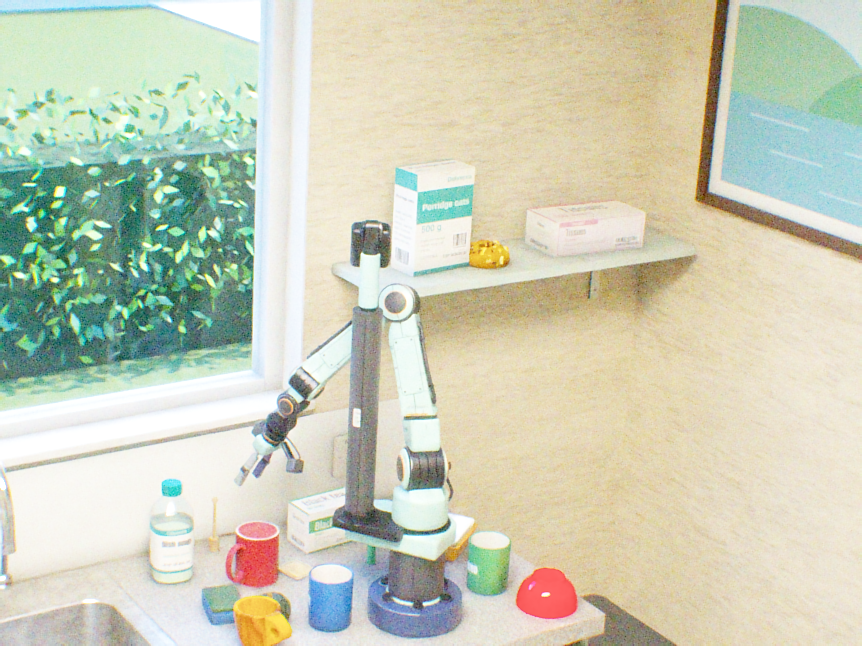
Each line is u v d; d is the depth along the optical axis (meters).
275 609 2.987
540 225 3.486
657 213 3.730
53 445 3.117
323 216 3.302
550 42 3.479
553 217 3.461
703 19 3.528
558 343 3.737
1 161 7.164
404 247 3.288
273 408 3.344
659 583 3.899
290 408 3.076
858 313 3.286
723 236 3.567
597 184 3.662
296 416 3.130
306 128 3.226
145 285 7.482
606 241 3.511
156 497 3.279
